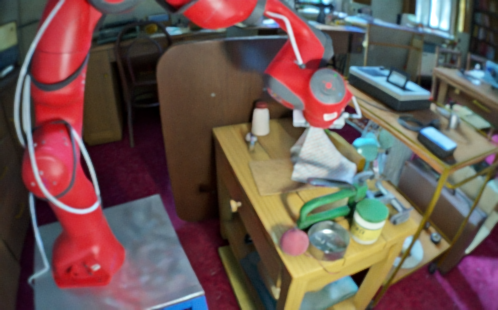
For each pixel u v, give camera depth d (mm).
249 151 951
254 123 1033
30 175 368
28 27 1781
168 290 603
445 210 1067
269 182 812
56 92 388
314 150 836
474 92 1136
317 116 584
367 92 1022
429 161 651
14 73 1194
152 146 2052
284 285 633
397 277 901
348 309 898
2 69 1061
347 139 2175
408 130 783
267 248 685
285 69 558
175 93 938
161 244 719
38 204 1467
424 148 696
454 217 1014
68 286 565
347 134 2244
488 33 3111
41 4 1727
